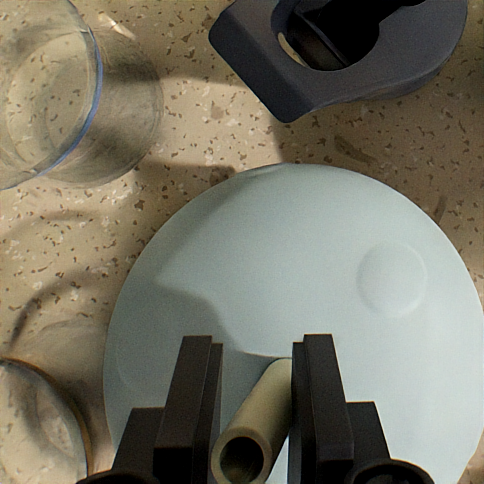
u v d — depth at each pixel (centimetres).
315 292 16.3
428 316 16.7
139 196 25.7
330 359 13.1
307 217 17.1
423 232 17.7
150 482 9.9
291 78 18.4
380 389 16.0
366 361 16.1
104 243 25.4
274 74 18.4
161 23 26.7
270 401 12.9
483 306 25.0
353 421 12.7
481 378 17.2
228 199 17.7
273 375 14.6
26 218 25.6
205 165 25.9
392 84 20.2
